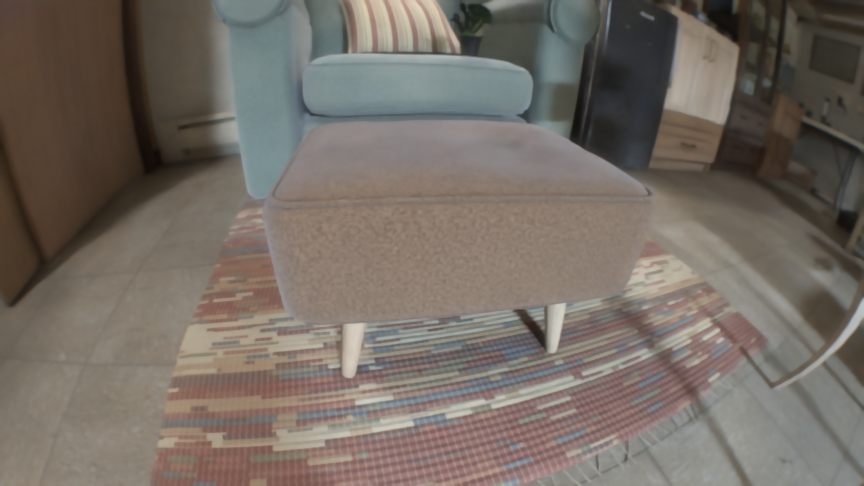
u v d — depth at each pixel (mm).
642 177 1466
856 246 1051
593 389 466
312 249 296
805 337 506
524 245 334
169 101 1236
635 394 451
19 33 355
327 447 379
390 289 335
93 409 338
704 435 368
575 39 620
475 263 336
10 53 347
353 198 294
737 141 1755
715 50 1281
